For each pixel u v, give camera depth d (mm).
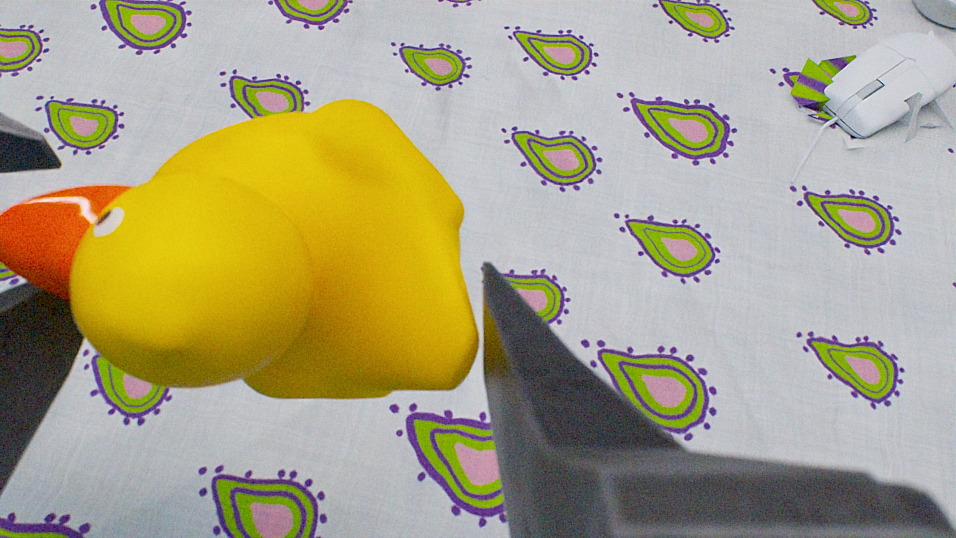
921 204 354
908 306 326
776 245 340
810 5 419
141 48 387
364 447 288
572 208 346
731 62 396
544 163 359
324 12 405
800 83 379
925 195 356
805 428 297
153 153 354
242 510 275
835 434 297
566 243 337
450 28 402
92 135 358
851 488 50
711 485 51
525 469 84
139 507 274
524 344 95
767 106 381
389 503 278
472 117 371
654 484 51
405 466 285
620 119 374
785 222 346
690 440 294
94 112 365
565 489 63
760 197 353
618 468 53
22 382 110
